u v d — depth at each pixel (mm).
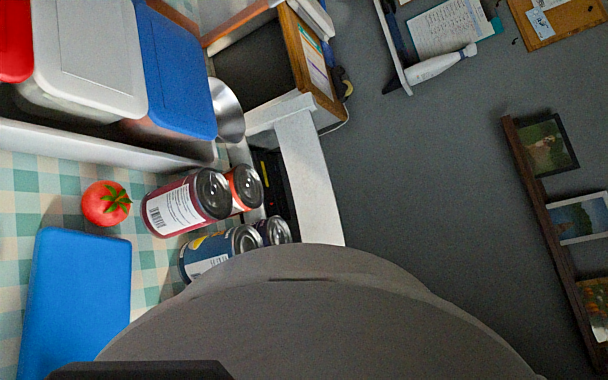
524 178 1238
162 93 472
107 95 395
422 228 1484
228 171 578
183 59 532
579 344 1207
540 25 1319
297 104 761
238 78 2024
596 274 1200
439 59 1396
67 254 388
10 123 326
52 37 358
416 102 1535
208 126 538
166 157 482
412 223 1505
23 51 328
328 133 1726
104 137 508
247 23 1910
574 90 1268
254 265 83
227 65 2072
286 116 776
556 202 1214
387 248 1547
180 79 512
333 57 1691
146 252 514
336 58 1736
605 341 1118
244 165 599
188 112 505
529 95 1334
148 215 516
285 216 1692
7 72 310
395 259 1527
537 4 1328
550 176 1284
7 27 321
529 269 1293
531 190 1226
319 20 1526
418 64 1425
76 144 404
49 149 407
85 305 388
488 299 1348
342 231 721
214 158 572
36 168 418
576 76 1268
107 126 518
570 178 1255
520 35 1363
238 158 819
